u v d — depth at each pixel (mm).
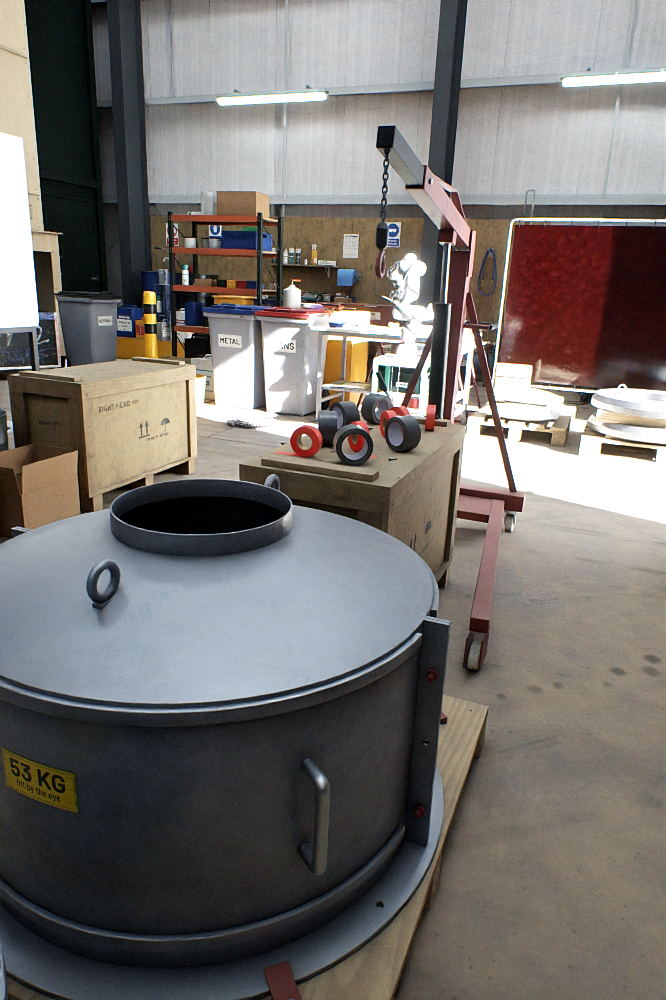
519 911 1359
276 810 1043
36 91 8487
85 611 1083
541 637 2431
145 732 955
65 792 1005
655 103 7580
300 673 1014
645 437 4892
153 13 9443
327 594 1178
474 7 7985
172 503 1781
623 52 7566
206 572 1153
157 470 3888
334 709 1043
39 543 1340
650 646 2405
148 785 982
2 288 3824
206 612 1082
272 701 968
